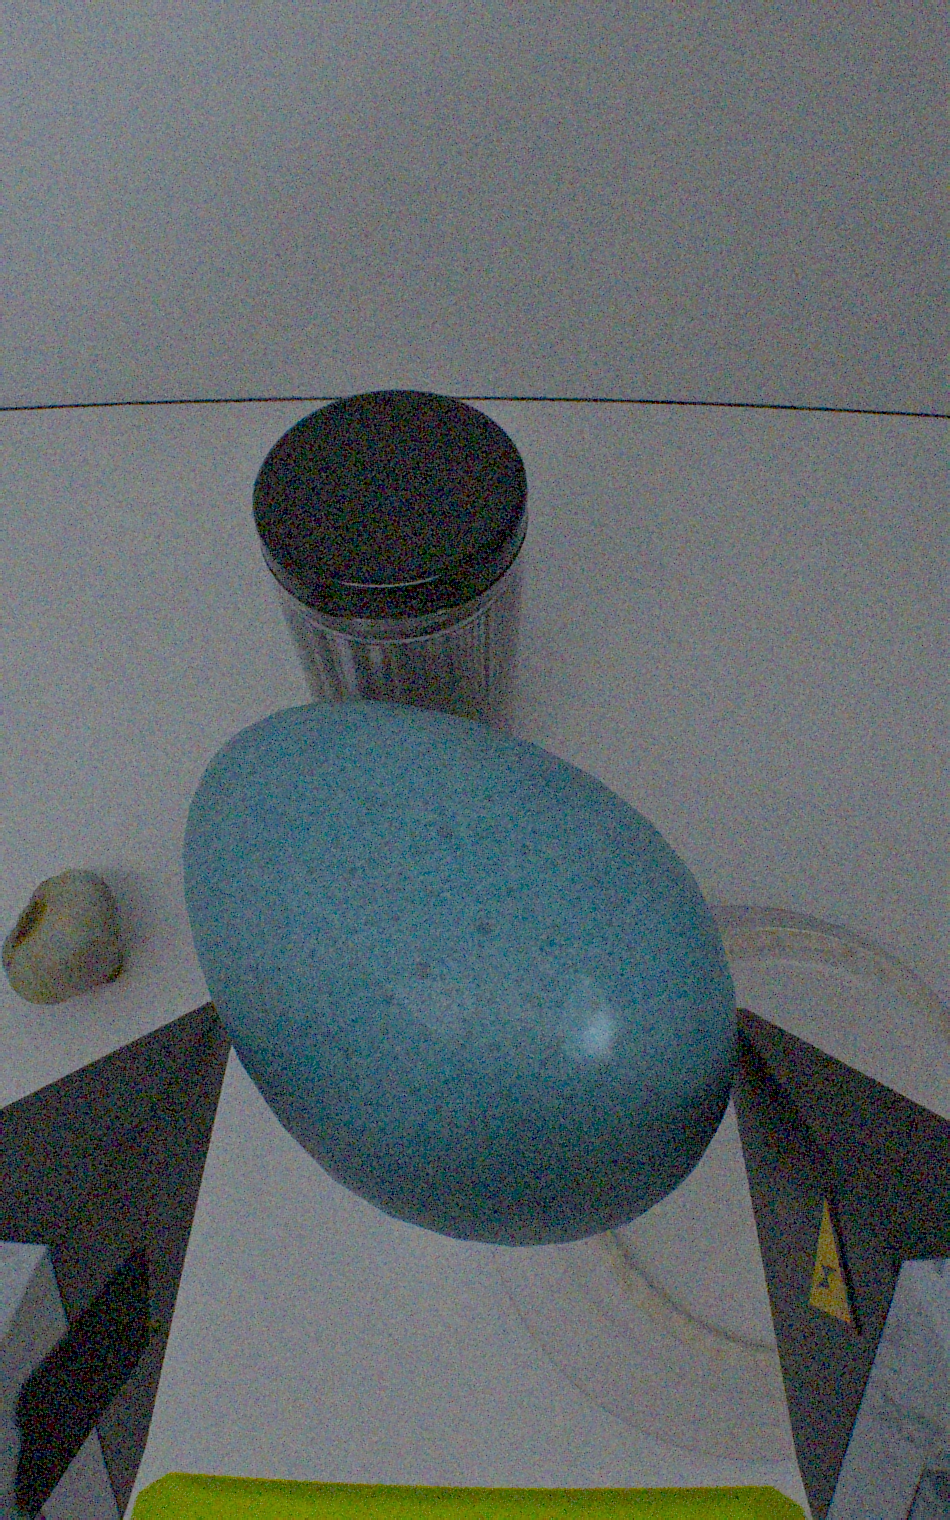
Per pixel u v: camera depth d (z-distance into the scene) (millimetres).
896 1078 303
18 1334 72
